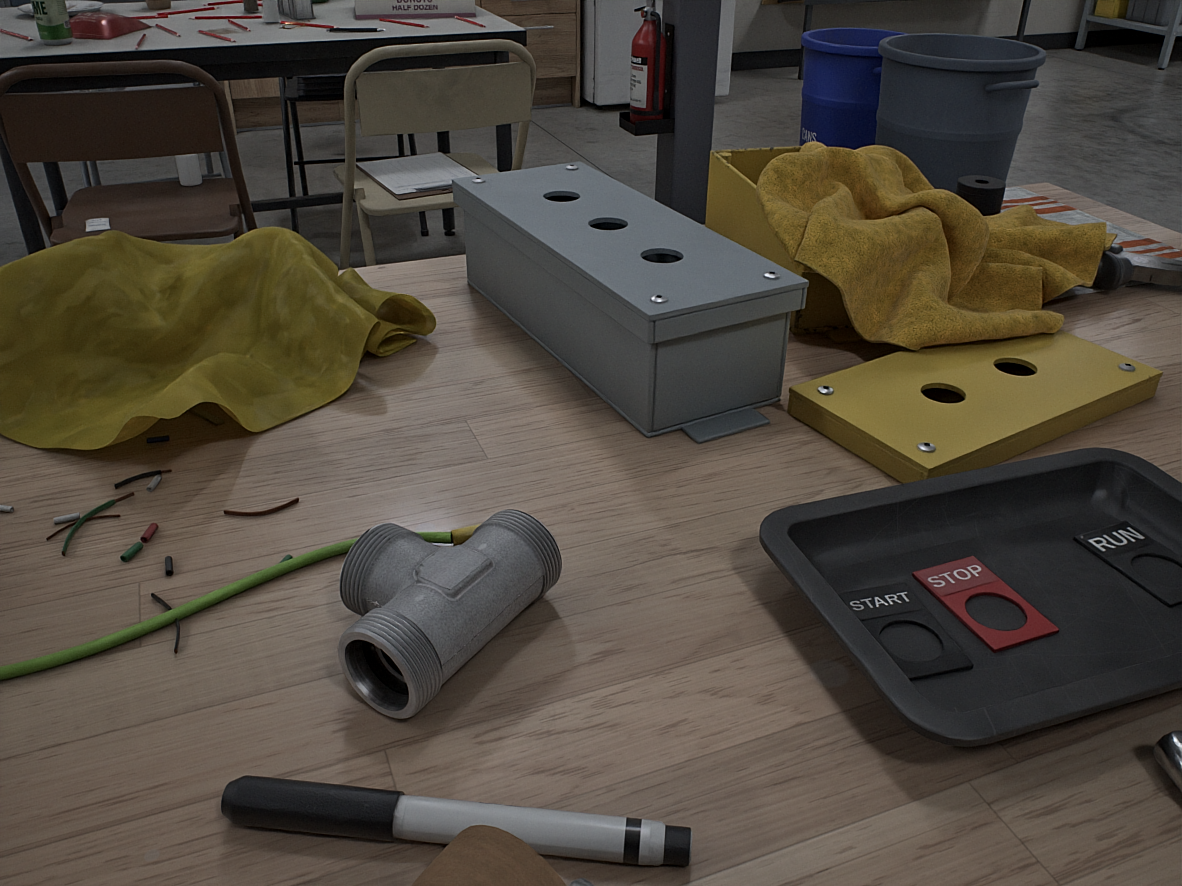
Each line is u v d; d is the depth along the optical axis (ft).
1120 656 1.195
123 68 5.835
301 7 8.223
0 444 1.601
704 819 1.004
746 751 1.080
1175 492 1.393
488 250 2.051
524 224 1.856
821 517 1.337
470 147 14.131
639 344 1.587
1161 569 1.340
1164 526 1.396
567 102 16.400
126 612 1.260
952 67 9.307
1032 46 9.956
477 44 6.573
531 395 1.765
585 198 1.995
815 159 2.000
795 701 1.144
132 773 1.044
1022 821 1.007
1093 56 20.988
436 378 1.816
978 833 0.994
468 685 1.159
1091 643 1.214
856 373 1.745
